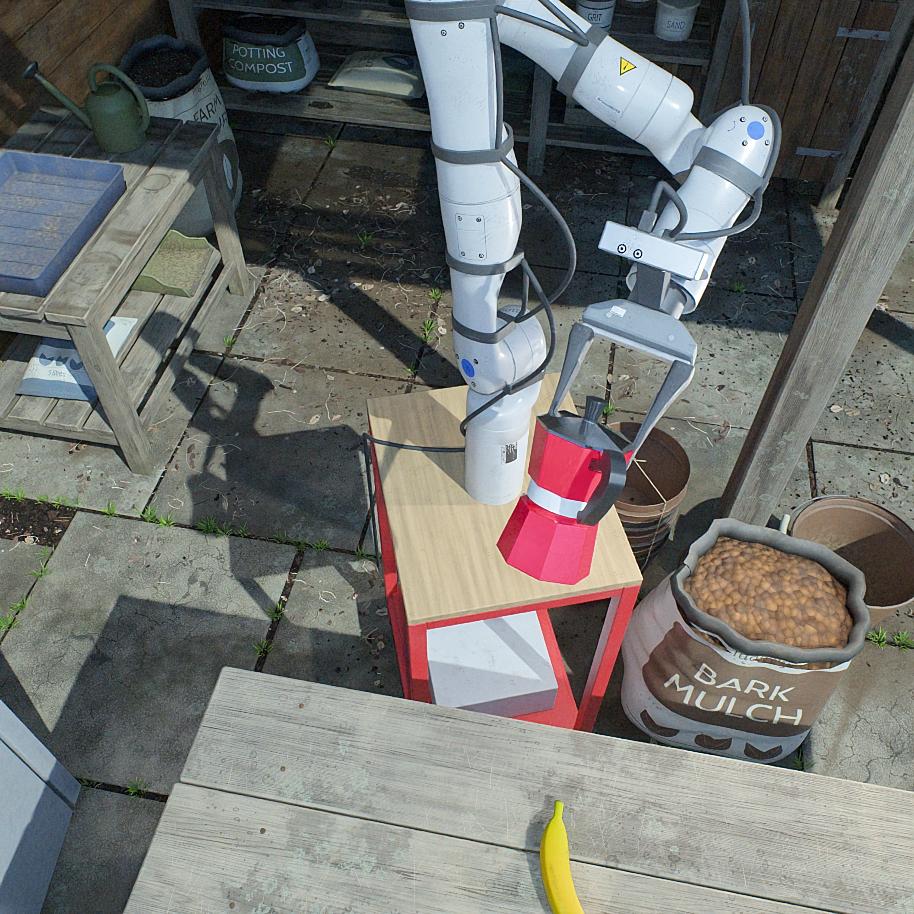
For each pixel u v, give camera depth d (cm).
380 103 327.0
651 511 179.3
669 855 97.5
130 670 194.2
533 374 106.6
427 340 264.3
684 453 185.8
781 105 284.8
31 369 222.4
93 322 191.3
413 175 321.0
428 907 93.8
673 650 162.5
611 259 291.4
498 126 87.6
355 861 96.6
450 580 123.2
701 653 157.3
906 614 206.2
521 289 280.6
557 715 173.0
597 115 87.7
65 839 171.3
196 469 231.1
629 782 102.6
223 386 250.9
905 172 116.3
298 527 219.6
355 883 95.2
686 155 90.2
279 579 209.9
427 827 99.2
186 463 232.3
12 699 189.4
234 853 97.0
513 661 169.3
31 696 189.9
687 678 162.9
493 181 92.6
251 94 329.8
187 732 185.3
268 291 278.3
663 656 166.2
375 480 158.7
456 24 81.6
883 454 238.0
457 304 105.2
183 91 259.6
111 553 214.0
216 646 198.3
